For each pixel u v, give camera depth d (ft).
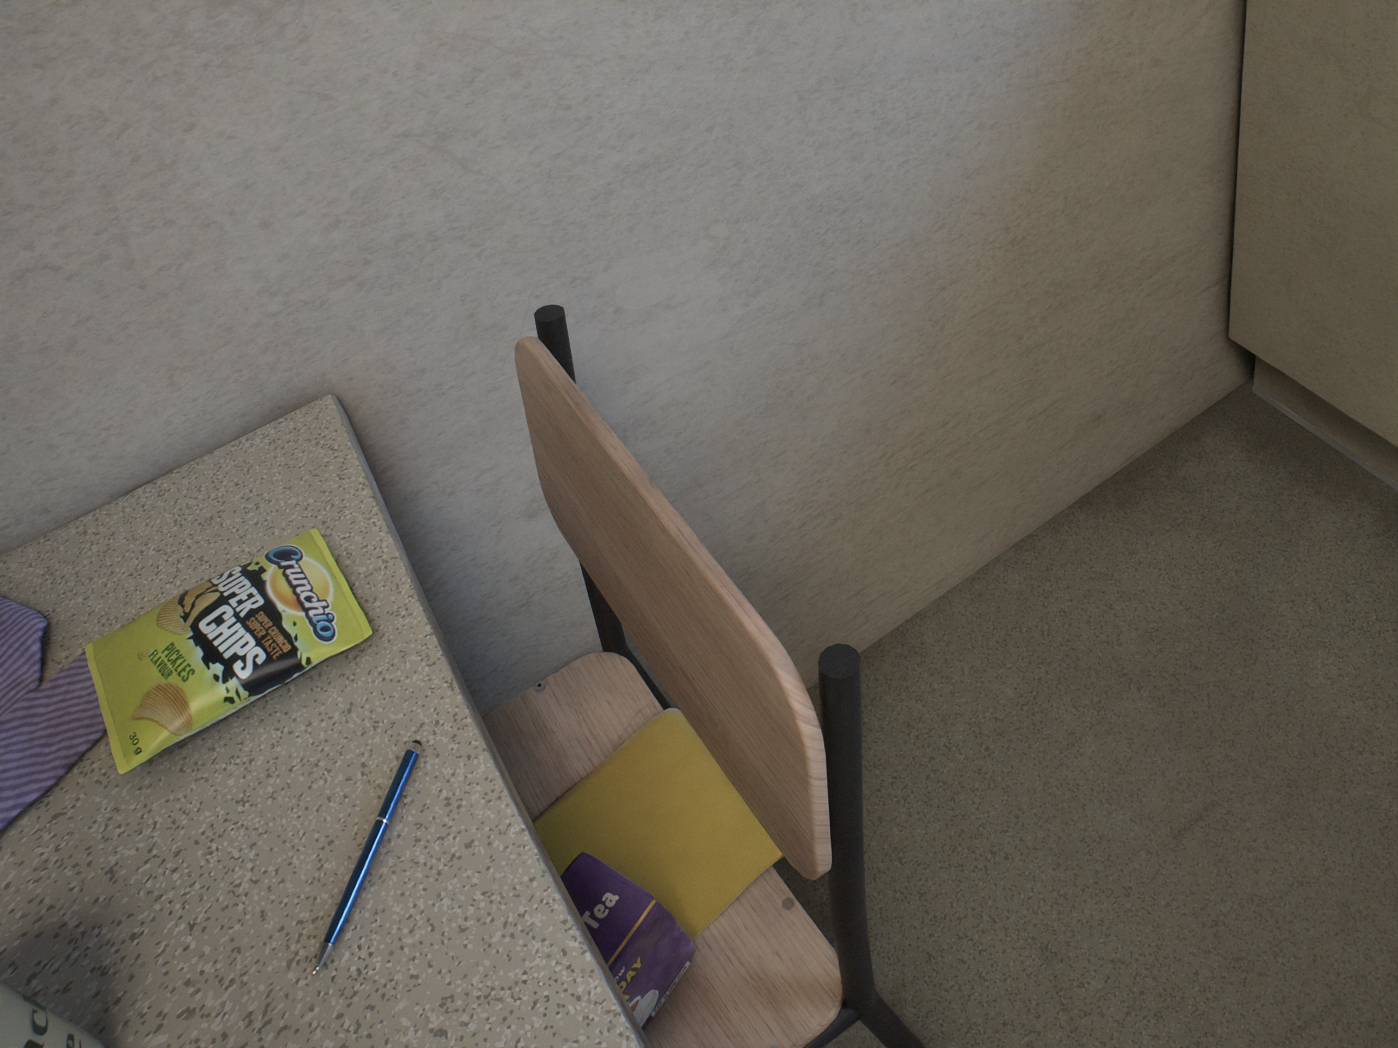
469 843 1.940
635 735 3.110
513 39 2.917
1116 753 4.439
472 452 3.360
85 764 2.117
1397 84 4.069
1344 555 5.037
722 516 4.086
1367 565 4.981
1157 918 3.911
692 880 2.781
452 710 2.166
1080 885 4.044
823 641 4.745
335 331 2.957
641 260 3.426
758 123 3.466
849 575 4.662
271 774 2.071
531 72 2.982
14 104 2.293
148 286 2.623
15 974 1.852
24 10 2.237
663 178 3.351
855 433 4.320
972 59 3.872
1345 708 4.464
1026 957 3.857
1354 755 4.301
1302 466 5.459
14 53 2.256
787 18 3.371
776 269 3.751
